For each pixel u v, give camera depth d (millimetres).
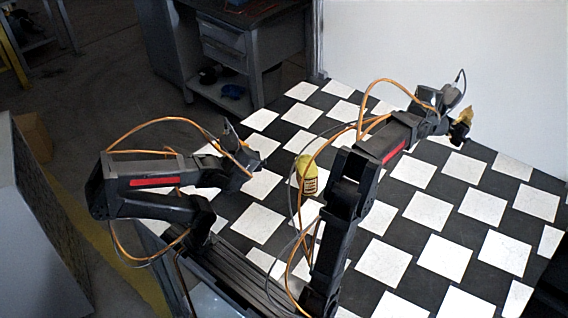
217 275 1168
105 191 945
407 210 1355
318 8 1697
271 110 1737
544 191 1398
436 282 1173
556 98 1308
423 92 1034
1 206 1531
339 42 1756
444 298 1138
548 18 1207
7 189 1505
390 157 919
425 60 1540
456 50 1442
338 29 1724
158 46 3309
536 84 1326
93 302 2100
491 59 1379
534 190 1403
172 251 1286
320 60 1862
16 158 1666
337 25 1717
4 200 1523
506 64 1356
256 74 2510
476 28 1359
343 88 1837
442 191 1409
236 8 2412
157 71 3568
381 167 836
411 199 1387
